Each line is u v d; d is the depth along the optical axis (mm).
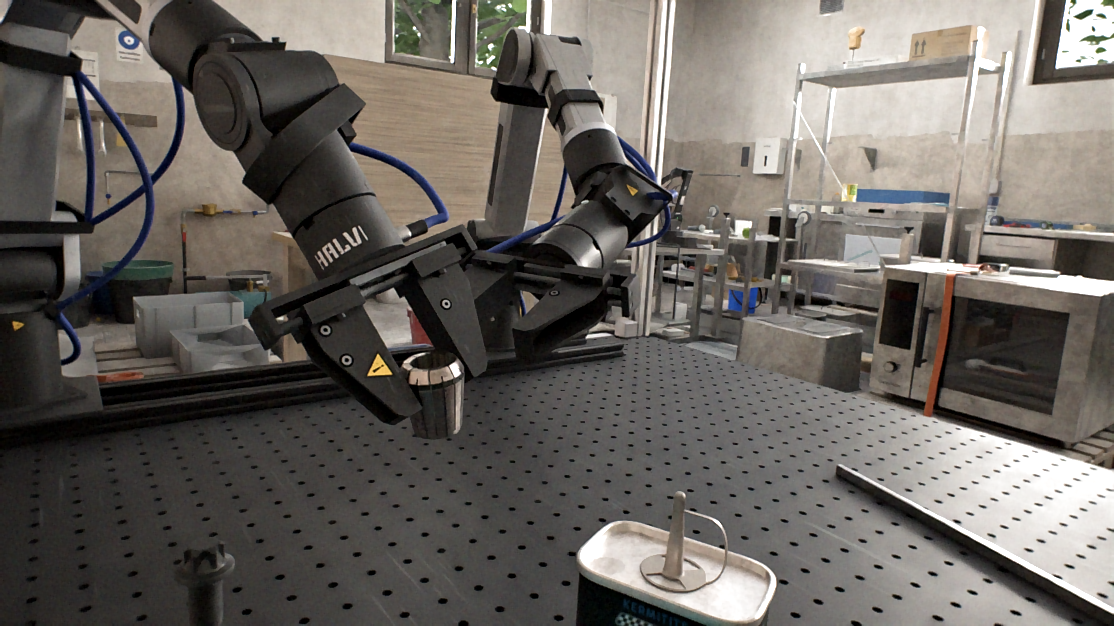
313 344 395
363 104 441
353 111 431
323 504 520
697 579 262
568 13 6273
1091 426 2346
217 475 560
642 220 592
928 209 3430
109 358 2807
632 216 570
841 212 5578
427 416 400
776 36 6409
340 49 5113
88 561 430
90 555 437
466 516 513
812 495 582
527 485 572
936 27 5247
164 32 424
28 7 523
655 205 599
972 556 494
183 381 751
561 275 492
